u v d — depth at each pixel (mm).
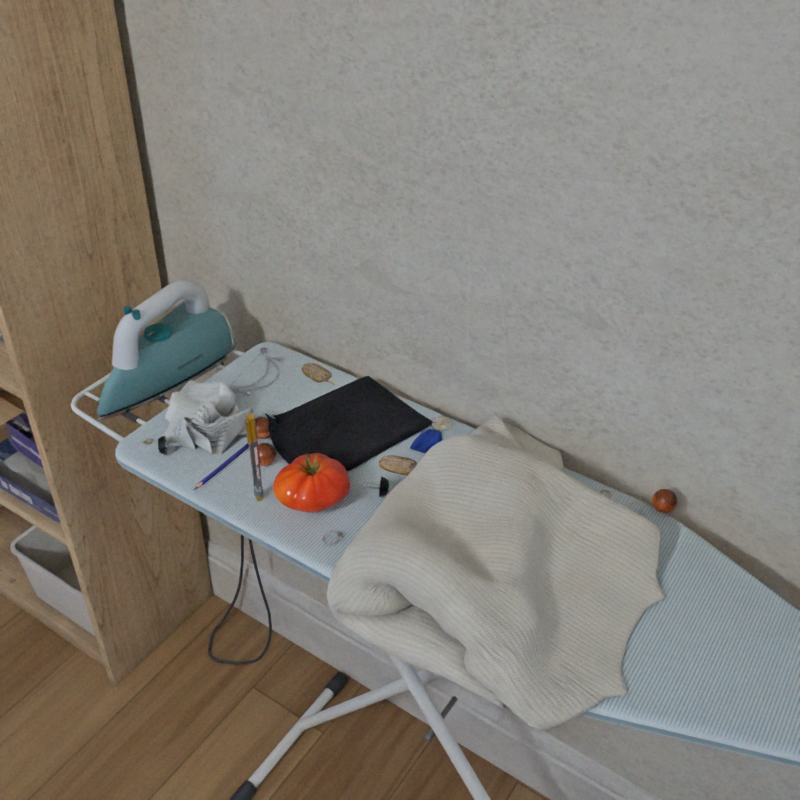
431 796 1731
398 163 1168
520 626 932
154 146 1423
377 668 1849
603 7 917
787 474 1080
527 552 1005
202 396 1277
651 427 1158
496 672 904
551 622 993
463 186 1129
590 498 1087
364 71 1123
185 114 1346
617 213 1028
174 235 1513
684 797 1521
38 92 1228
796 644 1003
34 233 1307
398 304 1300
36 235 1311
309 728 1837
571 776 1650
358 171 1213
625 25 914
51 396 1450
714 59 882
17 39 1173
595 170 1016
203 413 1206
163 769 1761
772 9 831
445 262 1209
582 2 926
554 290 1132
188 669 1940
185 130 1364
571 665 958
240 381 1358
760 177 916
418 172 1157
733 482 1130
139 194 1450
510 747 1717
